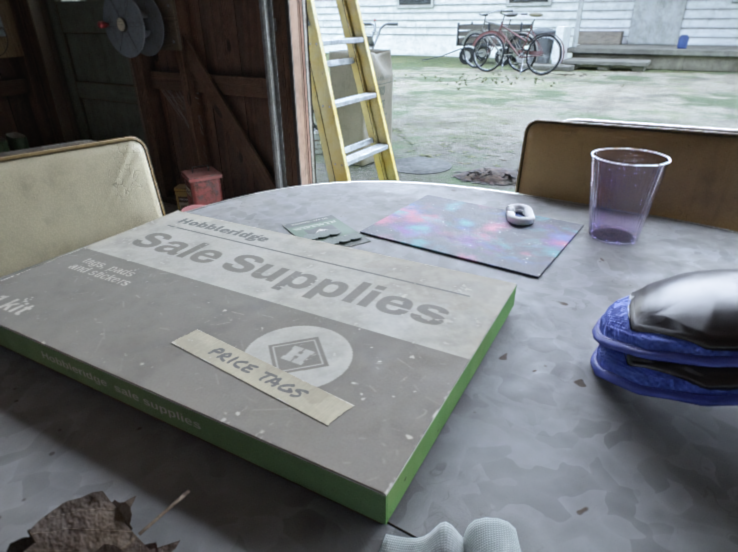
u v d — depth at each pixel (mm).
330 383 354
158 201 780
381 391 346
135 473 324
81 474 324
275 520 293
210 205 779
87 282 493
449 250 617
